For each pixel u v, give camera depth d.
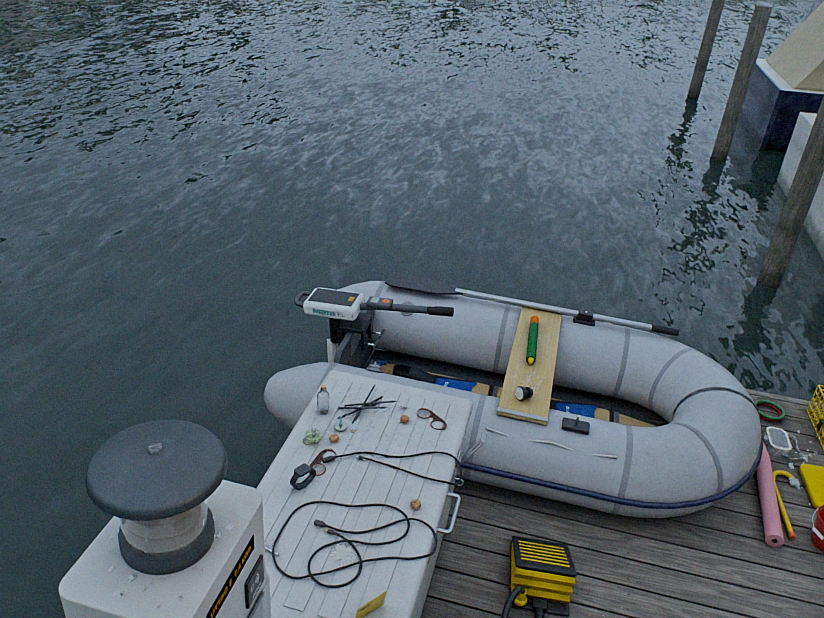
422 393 2.391
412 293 3.434
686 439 2.613
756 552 2.616
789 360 4.628
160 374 4.028
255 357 4.236
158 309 4.622
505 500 2.759
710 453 2.586
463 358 3.369
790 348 4.760
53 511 3.119
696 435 2.631
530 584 2.321
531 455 2.604
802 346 4.793
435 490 2.007
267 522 1.860
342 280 5.135
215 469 1.062
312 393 2.778
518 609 2.337
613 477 2.549
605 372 3.204
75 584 1.067
